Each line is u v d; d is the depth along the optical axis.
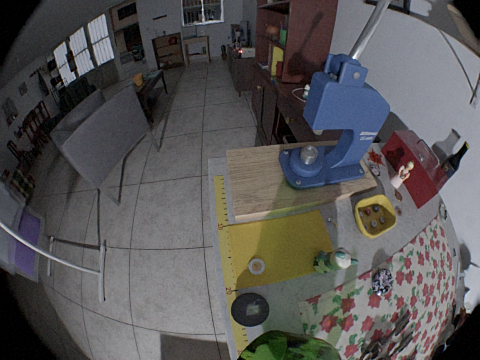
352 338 0.117
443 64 0.141
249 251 0.221
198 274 0.837
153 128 1.701
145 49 2.824
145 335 0.518
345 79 0.137
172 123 1.744
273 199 0.253
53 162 1.393
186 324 0.626
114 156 0.938
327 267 0.174
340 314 0.150
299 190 0.264
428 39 0.147
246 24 1.599
